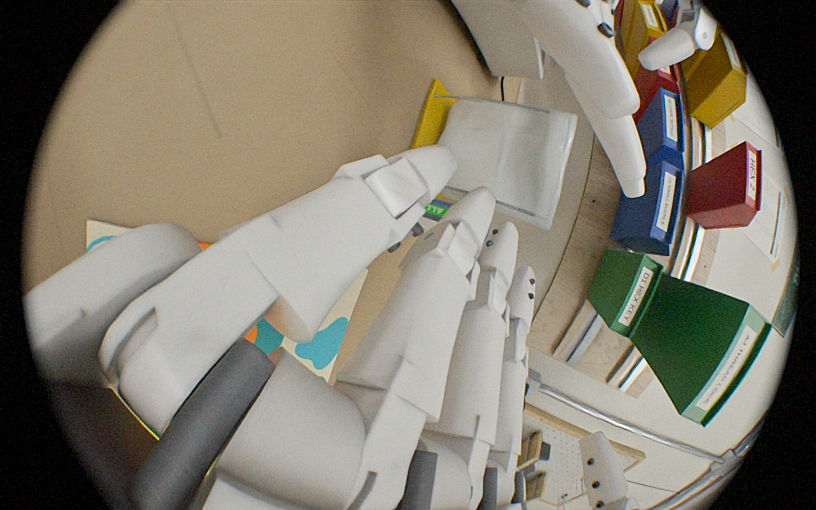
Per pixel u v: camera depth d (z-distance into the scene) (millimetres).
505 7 71
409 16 85
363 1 57
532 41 101
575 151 303
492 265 57
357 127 116
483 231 52
